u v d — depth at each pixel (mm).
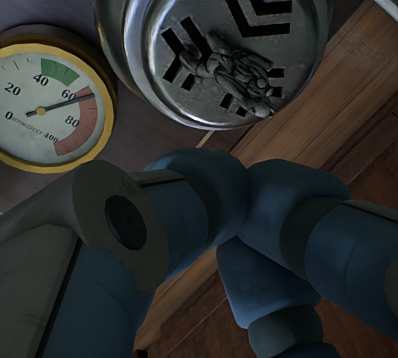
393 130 1178
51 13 317
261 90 215
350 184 1222
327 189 115
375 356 948
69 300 56
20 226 69
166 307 1681
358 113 1322
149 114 365
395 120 1188
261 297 126
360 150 1240
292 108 1293
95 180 72
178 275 1599
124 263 67
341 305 96
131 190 79
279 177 117
